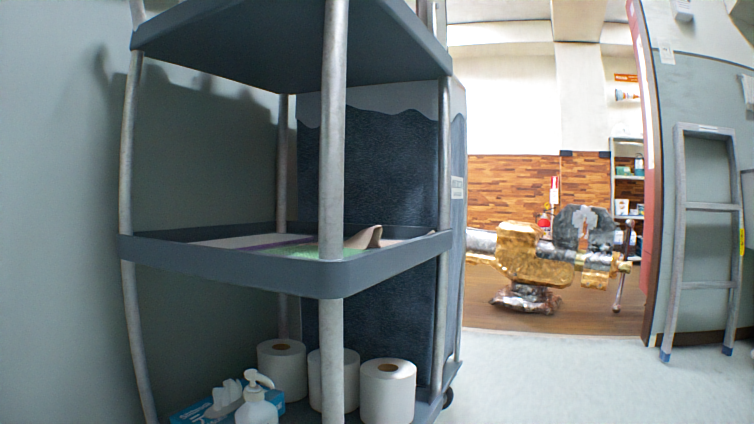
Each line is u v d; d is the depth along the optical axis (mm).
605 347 1399
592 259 1851
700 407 749
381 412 728
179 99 740
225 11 469
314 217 972
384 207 900
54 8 426
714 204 1093
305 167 974
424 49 641
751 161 1073
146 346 671
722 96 1126
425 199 861
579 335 1572
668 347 1117
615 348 1371
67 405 476
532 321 1835
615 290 2329
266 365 824
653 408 851
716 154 1168
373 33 576
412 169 866
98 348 566
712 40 1111
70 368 501
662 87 1264
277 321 1065
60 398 465
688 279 1245
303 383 855
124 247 553
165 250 505
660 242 1301
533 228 2043
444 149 796
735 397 687
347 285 413
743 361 889
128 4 580
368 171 909
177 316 752
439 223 807
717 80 1129
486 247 2174
